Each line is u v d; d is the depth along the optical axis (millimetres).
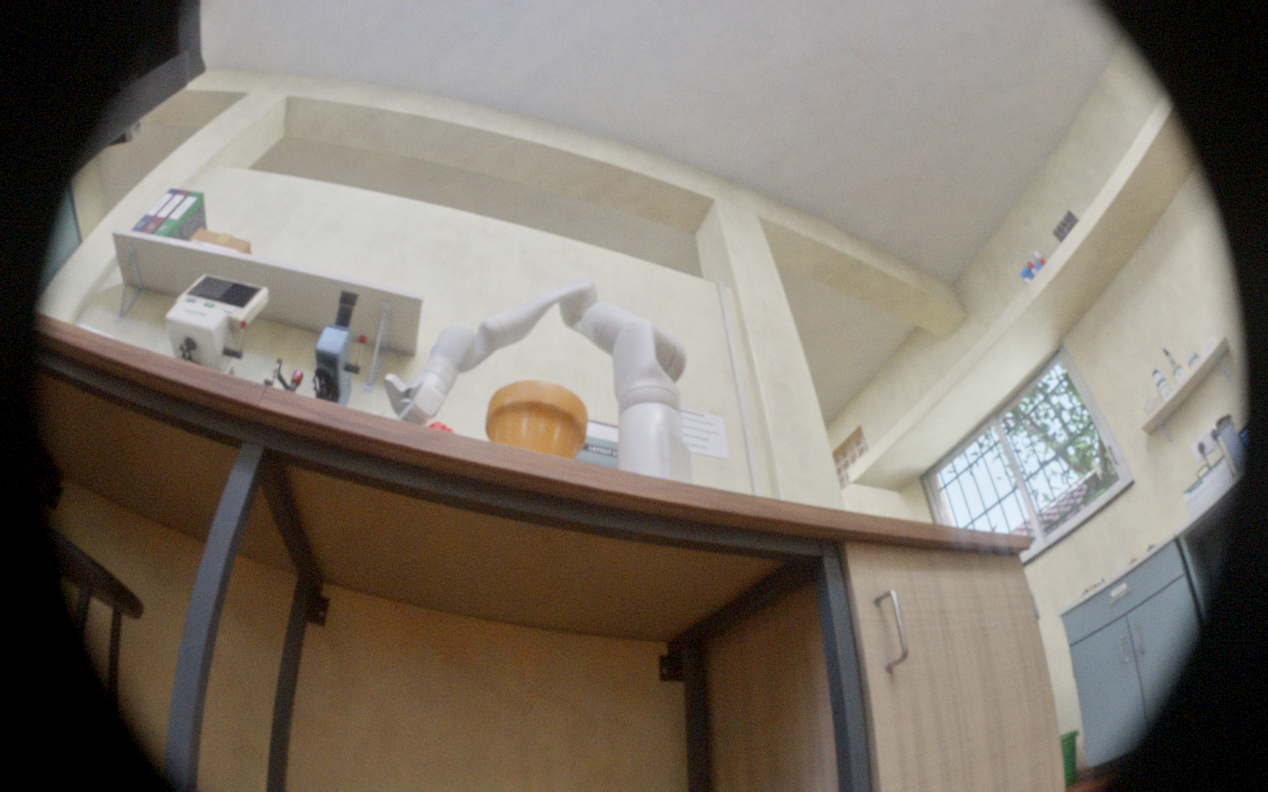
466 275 1594
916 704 592
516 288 1638
